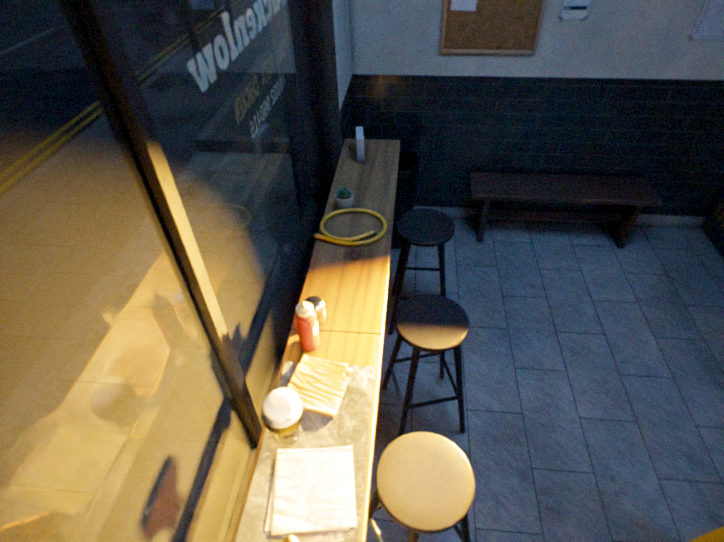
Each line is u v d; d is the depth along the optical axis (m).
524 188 3.279
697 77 2.894
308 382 1.406
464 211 3.740
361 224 2.010
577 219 3.465
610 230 3.601
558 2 2.684
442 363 2.485
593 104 3.067
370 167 2.374
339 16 2.466
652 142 3.208
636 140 3.209
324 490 1.169
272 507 1.141
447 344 1.890
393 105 3.195
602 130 3.182
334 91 2.563
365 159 2.425
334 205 2.122
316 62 2.415
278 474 1.201
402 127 3.300
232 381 1.440
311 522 1.113
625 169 3.366
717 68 2.848
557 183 3.321
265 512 1.134
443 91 3.098
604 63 2.887
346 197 2.035
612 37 2.784
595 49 2.837
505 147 3.333
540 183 3.325
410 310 2.036
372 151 2.501
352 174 2.325
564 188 3.271
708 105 3.004
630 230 3.344
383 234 1.939
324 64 2.467
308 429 1.296
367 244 1.907
